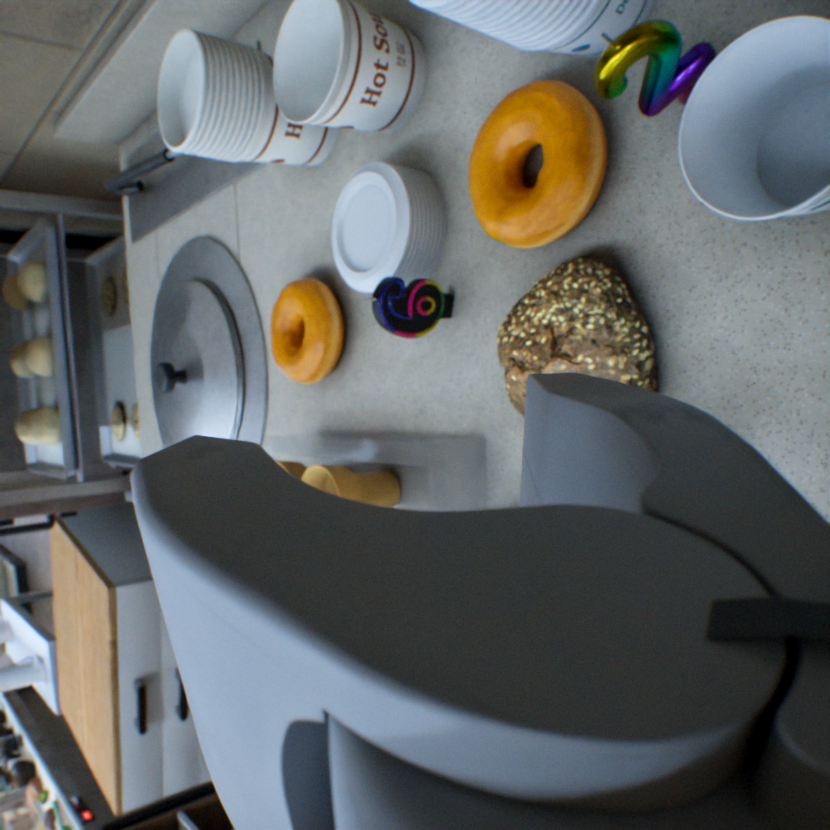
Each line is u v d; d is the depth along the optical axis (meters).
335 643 0.077
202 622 0.099
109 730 1.947
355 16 0.481
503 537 0.092
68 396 1.219
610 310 0.399
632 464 0.121
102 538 2.084
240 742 0.108
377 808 0.073
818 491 0.346
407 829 0.070
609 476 0.132
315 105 0.562
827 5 0.313
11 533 1.828
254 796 0.115
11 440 1.608
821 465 0.344
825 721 0.063
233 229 0.804
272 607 0.083
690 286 0.387
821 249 0.331
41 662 2.948
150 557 0.115
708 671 0.069
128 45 0.761
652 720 0.065
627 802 0.067
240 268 0.797
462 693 0.069
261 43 0.713
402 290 0.501
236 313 0.813
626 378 0.400
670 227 0.392
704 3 0.359
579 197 0.408
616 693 0.068
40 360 1.236
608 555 0.087
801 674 0.068
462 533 0.094
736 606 0.076
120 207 1.200
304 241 0.690
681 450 0.110
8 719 3.632
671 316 0.399
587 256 0.419
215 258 0.840
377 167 0.528
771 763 0.064
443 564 0.088
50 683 2.895
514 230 0.440
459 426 0.548
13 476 1.486
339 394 0.672
